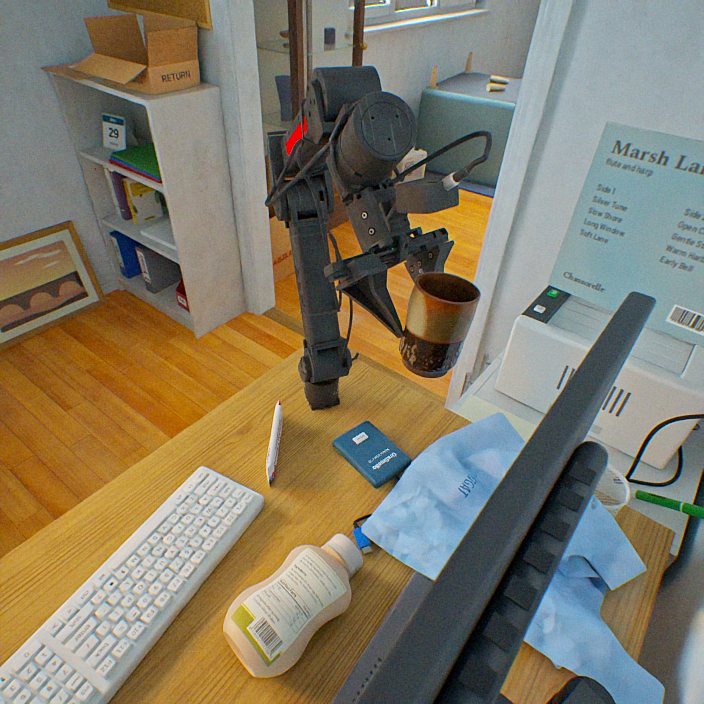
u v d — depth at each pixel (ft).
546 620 1.989
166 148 5.623
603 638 1.926
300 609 1.907
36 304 7.093
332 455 2.686
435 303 1.556
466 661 0.707
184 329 7.421
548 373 3.138
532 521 0.837
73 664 1.855
